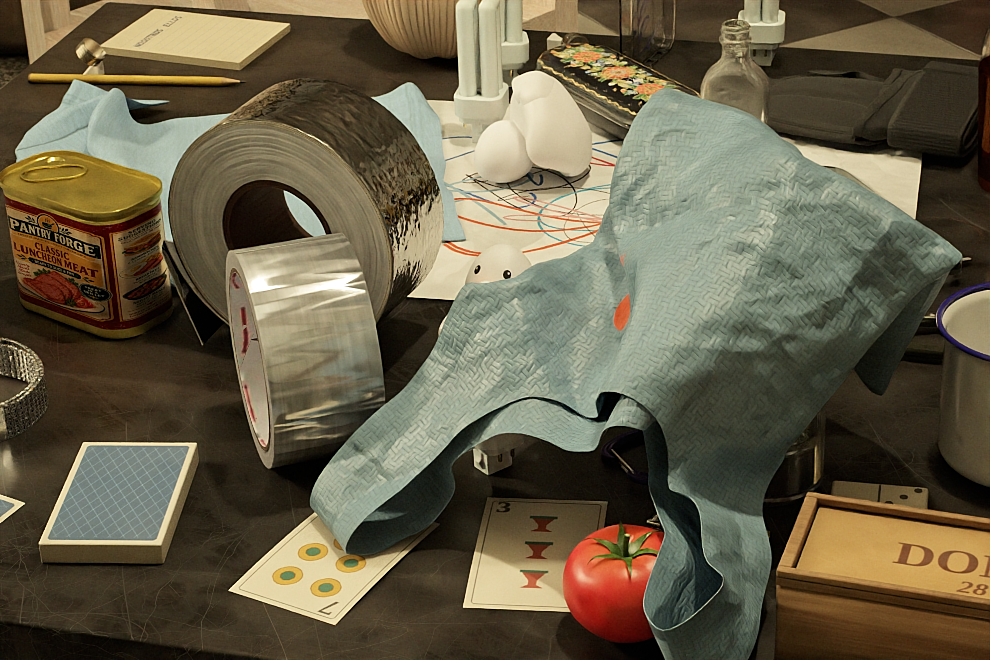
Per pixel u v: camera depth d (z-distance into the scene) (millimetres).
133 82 1626
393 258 1194
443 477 1085
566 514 1099
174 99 1601
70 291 1280
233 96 1602
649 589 965
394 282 1204
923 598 944
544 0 2564
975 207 1393
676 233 1039
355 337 1091
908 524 998
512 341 1065
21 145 1530
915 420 1168
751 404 1014
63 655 1039
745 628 972
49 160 1310
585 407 1054
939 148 1435
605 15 3849
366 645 1011
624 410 984
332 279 1100
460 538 1086
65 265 1273
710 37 3737
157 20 1730
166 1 2659
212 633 1024
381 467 1074
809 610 966
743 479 1035
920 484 1113
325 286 1097
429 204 1227
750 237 1015
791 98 1511
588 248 1131
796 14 3818
